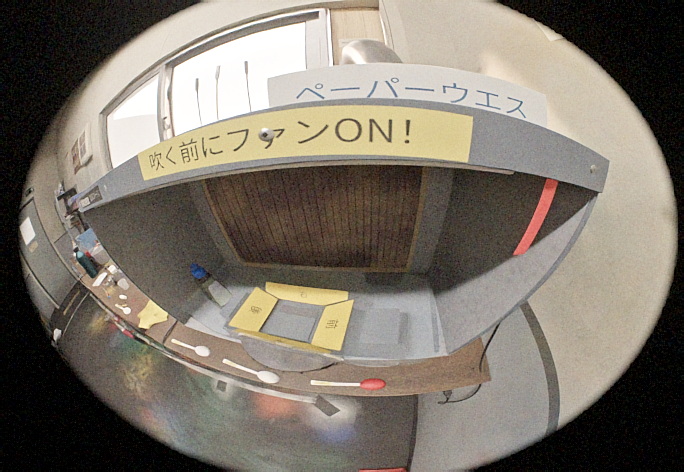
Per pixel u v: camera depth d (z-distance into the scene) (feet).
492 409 0.451
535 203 0.474
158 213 1.067
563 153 0.187
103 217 0.579
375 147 0.242
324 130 0.231
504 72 0.522
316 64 1.256
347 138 0.237
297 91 0.316
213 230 1.654
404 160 0.255
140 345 2.157
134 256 0.837
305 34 0.919
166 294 1.076
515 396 0.389
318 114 0.215
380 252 1.695
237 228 1.643
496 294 0.674
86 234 2.603
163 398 1.036
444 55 0.889
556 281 0.566
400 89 0.288
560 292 0.520
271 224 1.588
